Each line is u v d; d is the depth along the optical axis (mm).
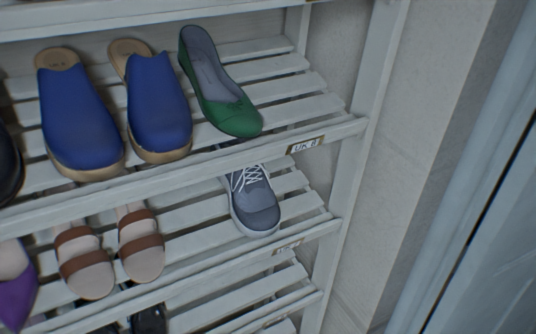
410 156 886
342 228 1076
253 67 957
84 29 517
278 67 974
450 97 770
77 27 511
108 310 820
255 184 1004
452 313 1200
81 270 873
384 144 941
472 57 715
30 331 793
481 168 885
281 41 1040
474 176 890
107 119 696
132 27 922
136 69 723
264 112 873
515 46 734
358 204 1072
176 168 744
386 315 1190
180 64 909
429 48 781
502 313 1541
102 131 676
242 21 1047
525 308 1674
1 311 769
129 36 929
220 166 748
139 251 922
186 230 1359
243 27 1058
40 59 767
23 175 671
